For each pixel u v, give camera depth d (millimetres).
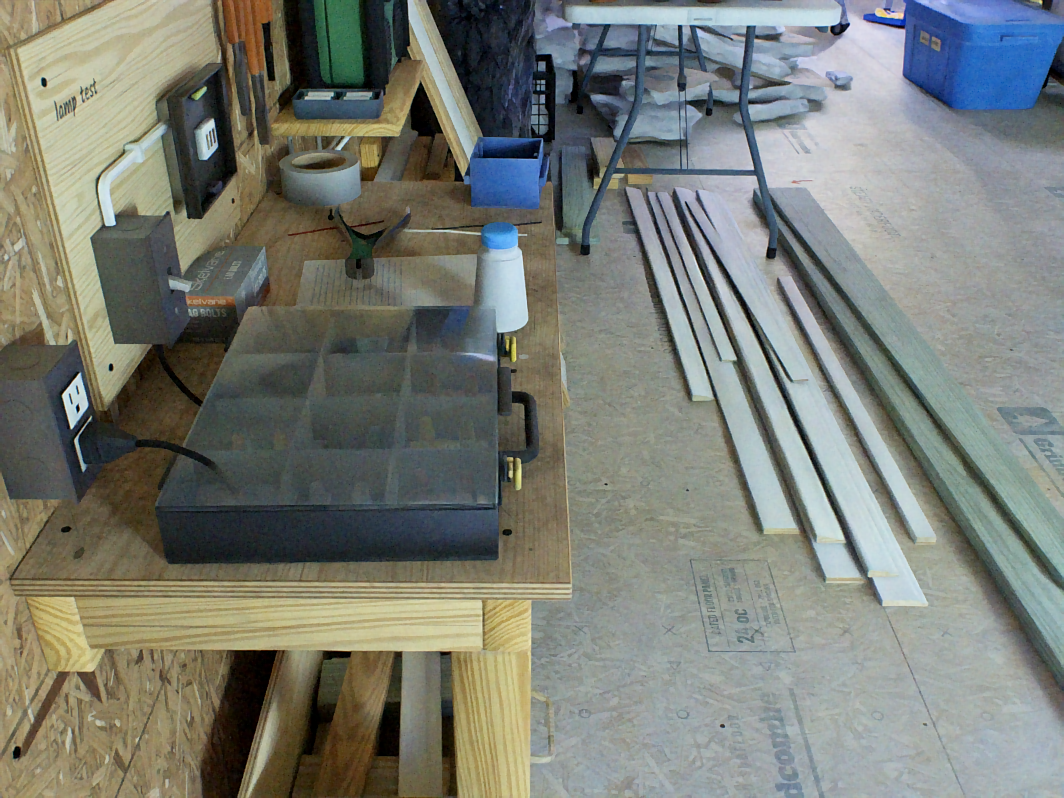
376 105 1509
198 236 1145
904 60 5053
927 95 4785
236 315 1057
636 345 2613
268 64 1389
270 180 1507
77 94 837
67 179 820
